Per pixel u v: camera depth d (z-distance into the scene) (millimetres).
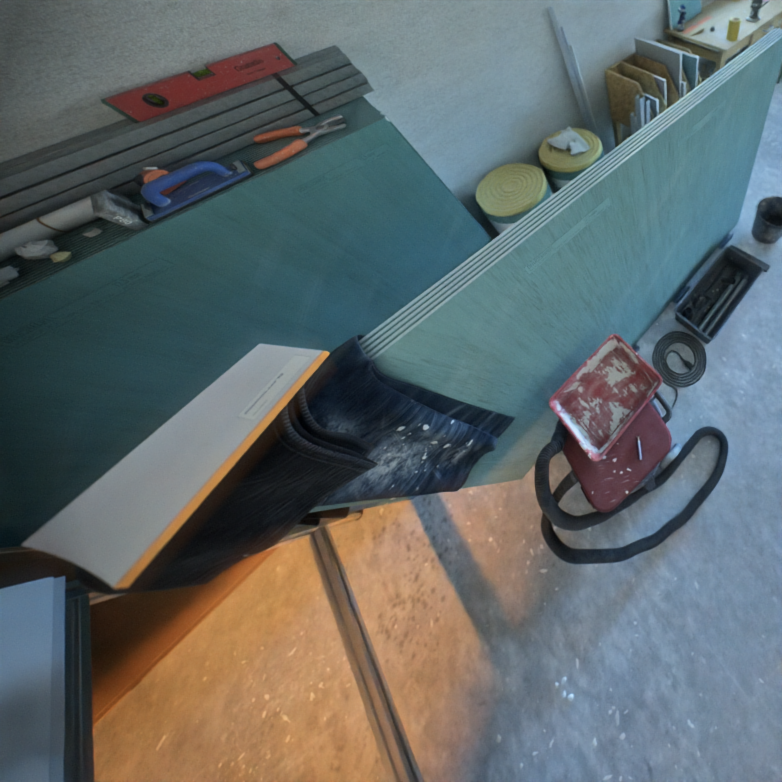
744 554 1226
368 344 538
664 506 1318
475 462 942
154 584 402
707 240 1757
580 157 1734
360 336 553
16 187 694
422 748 999
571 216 730
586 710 1029
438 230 1287
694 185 1210
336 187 972
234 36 859
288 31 926
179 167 848
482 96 1474
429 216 1232
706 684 1050
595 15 1707
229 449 404
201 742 1021
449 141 1470
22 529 813
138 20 745
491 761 981
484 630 1137
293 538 1088
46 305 688
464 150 1551
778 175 2422
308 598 1200
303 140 899
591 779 956
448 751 994
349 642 991
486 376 787
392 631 1144
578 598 1174
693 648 1096
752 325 1750
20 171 690
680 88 2036
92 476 865
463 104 1427
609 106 2181
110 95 769
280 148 911
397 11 1086
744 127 1314
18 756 511
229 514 419
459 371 699
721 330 1740
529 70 1585
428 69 1249
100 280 726
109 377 805
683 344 1703
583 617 1147
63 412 775
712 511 1303
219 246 843
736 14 2279
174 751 1012
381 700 924
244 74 871
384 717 905
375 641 1132
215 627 1166
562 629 1132
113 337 779
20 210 713
